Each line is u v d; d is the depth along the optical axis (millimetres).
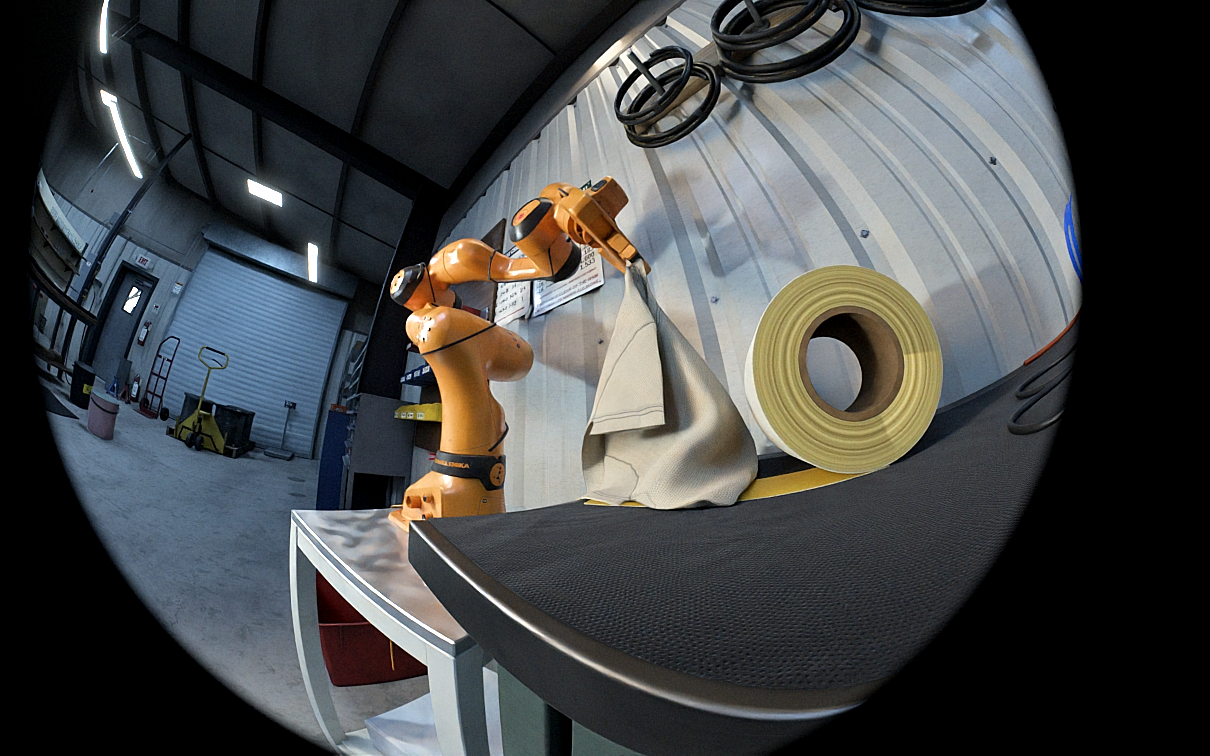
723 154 571
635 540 114
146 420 1223
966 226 166
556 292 878
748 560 69
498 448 411
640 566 84
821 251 360
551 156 1292
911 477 66
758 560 66
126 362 1426
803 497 114
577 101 1329
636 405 258
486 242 1477
